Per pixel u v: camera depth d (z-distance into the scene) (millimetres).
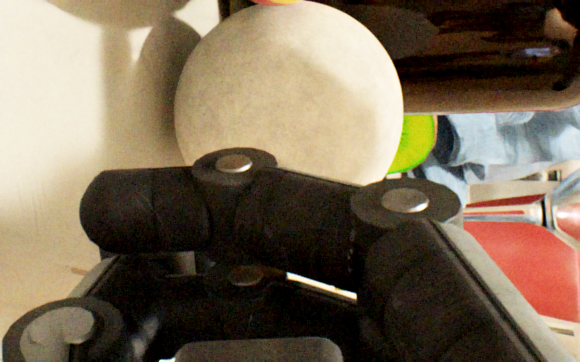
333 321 149
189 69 256
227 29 253
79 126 225
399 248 126
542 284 691
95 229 158
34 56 210
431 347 108
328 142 234
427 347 109
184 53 287
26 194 202
